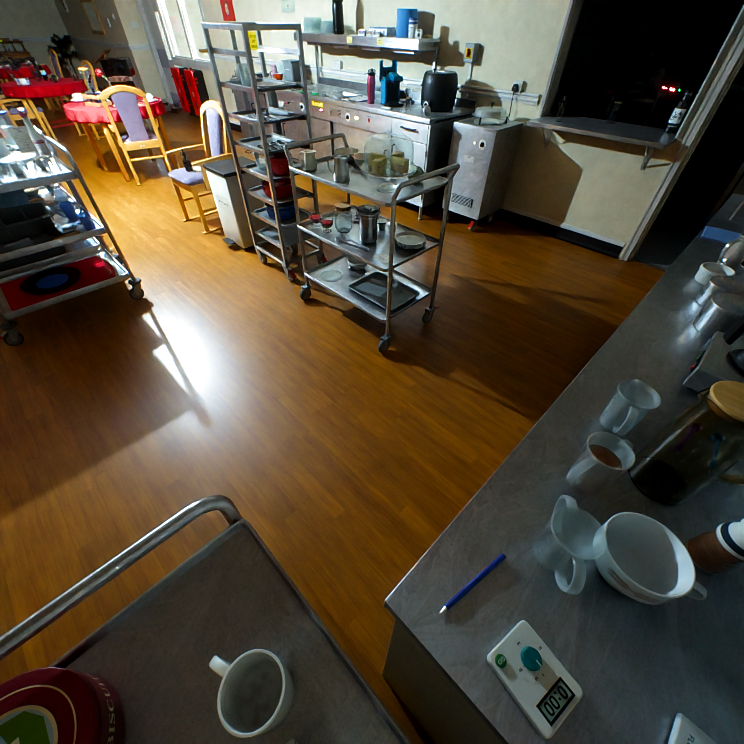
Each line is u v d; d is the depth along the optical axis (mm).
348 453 1774
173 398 2017
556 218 3444
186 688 510
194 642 547
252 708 490
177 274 2969
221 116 3174
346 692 508
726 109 5466
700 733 442
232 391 2058
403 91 3867
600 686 485
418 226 3679
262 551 639
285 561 1422
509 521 642
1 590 1343
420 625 532
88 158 5282
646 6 5527
